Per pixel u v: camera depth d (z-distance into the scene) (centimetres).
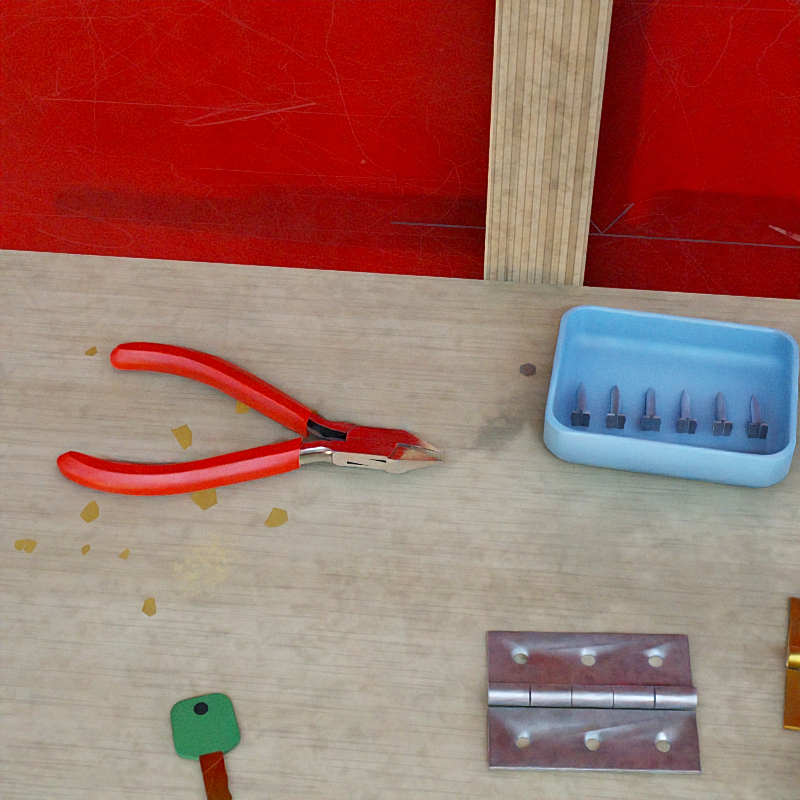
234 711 61.9
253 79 75.7
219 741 60.8
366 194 80.0
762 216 78.7
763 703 62.0
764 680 62.7
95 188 81.4
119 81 76.5
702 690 62.4
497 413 71.6
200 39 74.3
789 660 62.6
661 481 69.1
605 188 78.4
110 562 66.5
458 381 72.8
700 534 67.3
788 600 65.1
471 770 60.2
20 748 60.9
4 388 72.7
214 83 76.0
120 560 66.5
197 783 59.9
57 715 61.8
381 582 65.8
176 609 65.0
